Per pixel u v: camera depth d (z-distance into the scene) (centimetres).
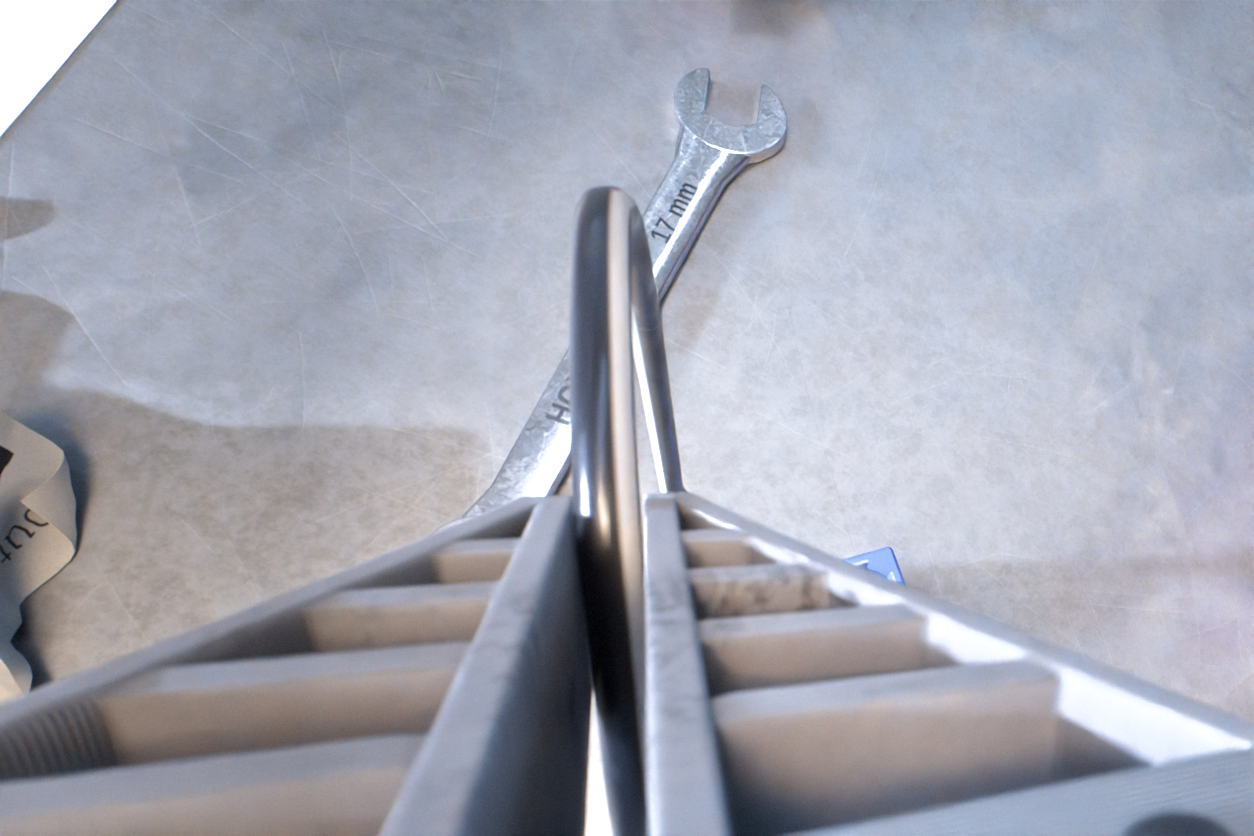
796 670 5.4
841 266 34.5
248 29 28.4
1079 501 36.0
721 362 31.7
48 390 24.1
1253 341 42.0
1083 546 35.6
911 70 38.2
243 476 25.3
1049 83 41.1
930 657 5.7
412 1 30.6
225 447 25.4
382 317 27.8
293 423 26.1
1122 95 42.8
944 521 33.5
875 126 36.8
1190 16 46.1
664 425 17.7
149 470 24.5
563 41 32.4
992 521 34.3
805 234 34.2
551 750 5.3
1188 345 40.4
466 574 6.4
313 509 25.8
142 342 25.2
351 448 26.6
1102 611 35.1
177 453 24.9
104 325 25.0
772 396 32.1
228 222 26.8
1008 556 34.2
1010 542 34.3
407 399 27.5
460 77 30.6
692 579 6.1
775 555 6.9
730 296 32.4
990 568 33.7
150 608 23.8
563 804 5.6
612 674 7.9
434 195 29.3
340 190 28.2
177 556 24.3
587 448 7.6
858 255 34.9
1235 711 36.4
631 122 32.6
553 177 31.0
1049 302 38.0
